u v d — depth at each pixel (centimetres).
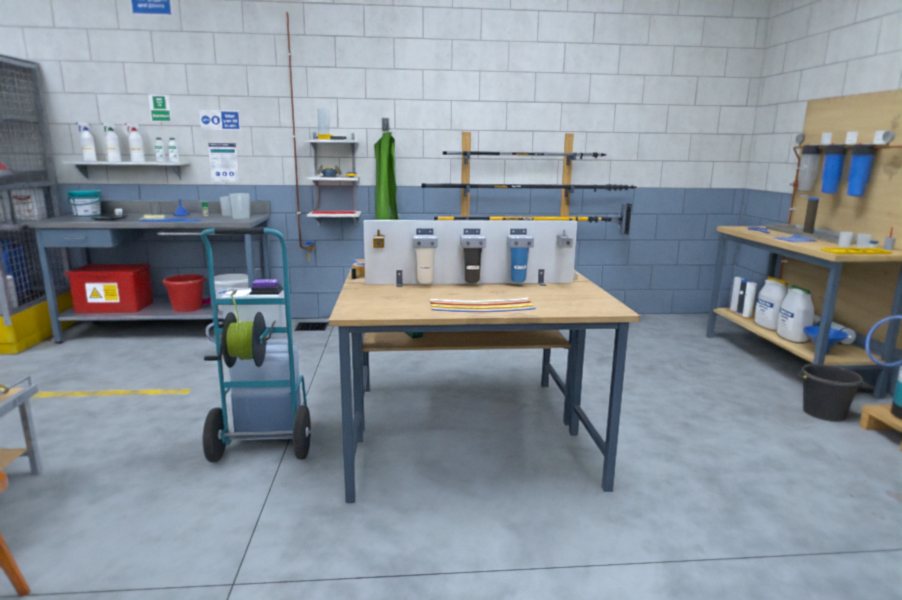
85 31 417.1
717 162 482.7
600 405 326.6
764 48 462.4
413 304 233.0
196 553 203.8
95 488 241.6
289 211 462.4
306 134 448.5
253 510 228.3
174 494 238.1
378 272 265.4
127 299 423.2
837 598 186.8
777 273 449.2
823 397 307.8
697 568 199.5
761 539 214.9
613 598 185.6
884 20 347.5
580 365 281.9
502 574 195.5
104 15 415.6
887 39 345.5
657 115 468.3
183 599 183.0
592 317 219.2
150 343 419.9
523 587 189.8
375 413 313.3
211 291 248.7
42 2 410.1
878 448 282.6
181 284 419.8
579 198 480.3
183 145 442.7
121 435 286.1
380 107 448.1
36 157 435.8
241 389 265.7
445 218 458.6
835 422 309.5
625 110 465.0
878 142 350.3
